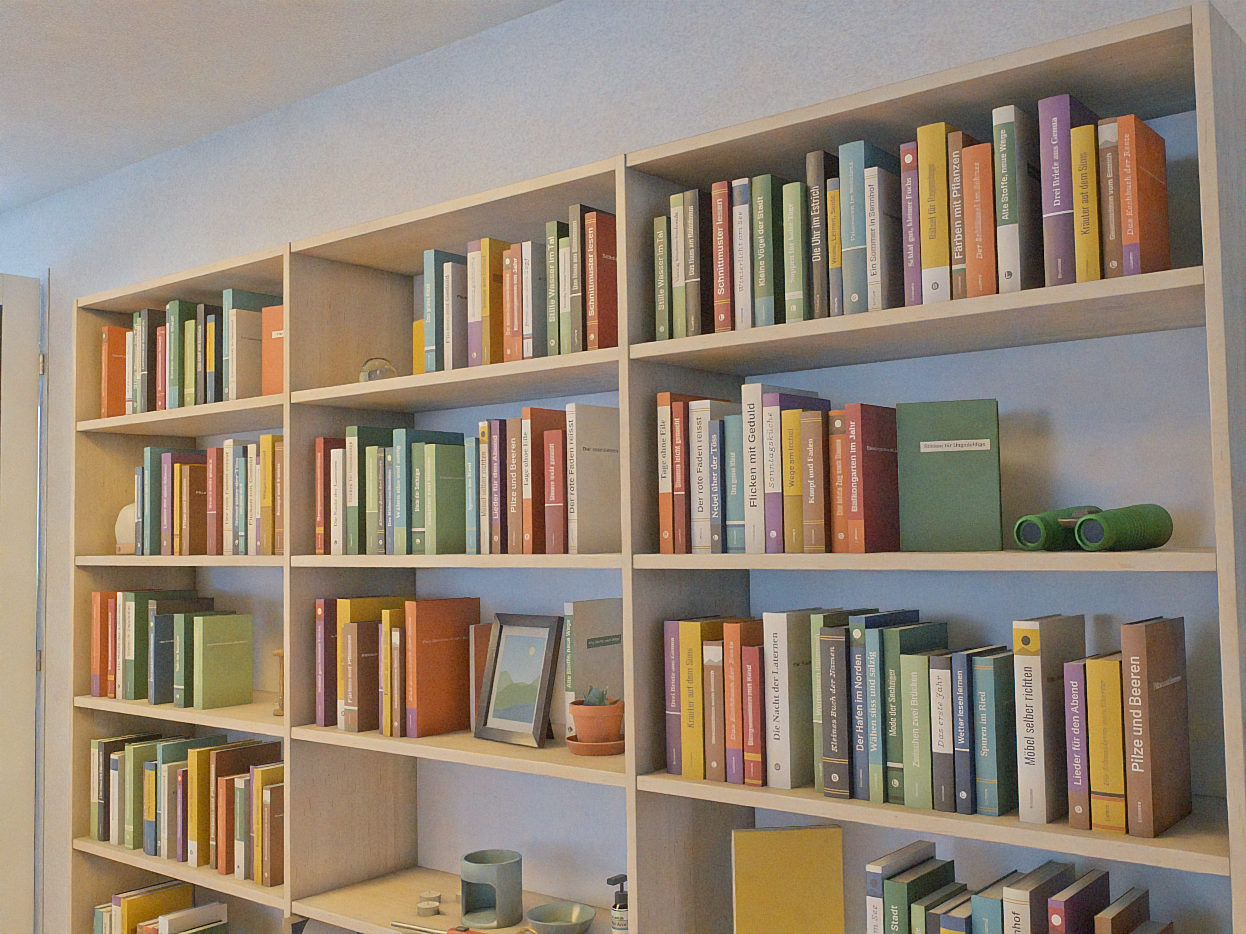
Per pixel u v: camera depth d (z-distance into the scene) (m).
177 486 2.580
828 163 1.651
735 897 1.735
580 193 1.941
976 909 1.471
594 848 2.186
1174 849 1.302
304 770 2.273
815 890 1.747
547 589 2.278
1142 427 1.625
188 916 2.587
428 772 2.461
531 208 2.025
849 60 1.947
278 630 2.786
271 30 2.449
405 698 2.130
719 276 1.725
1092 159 1.413
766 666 1.669
